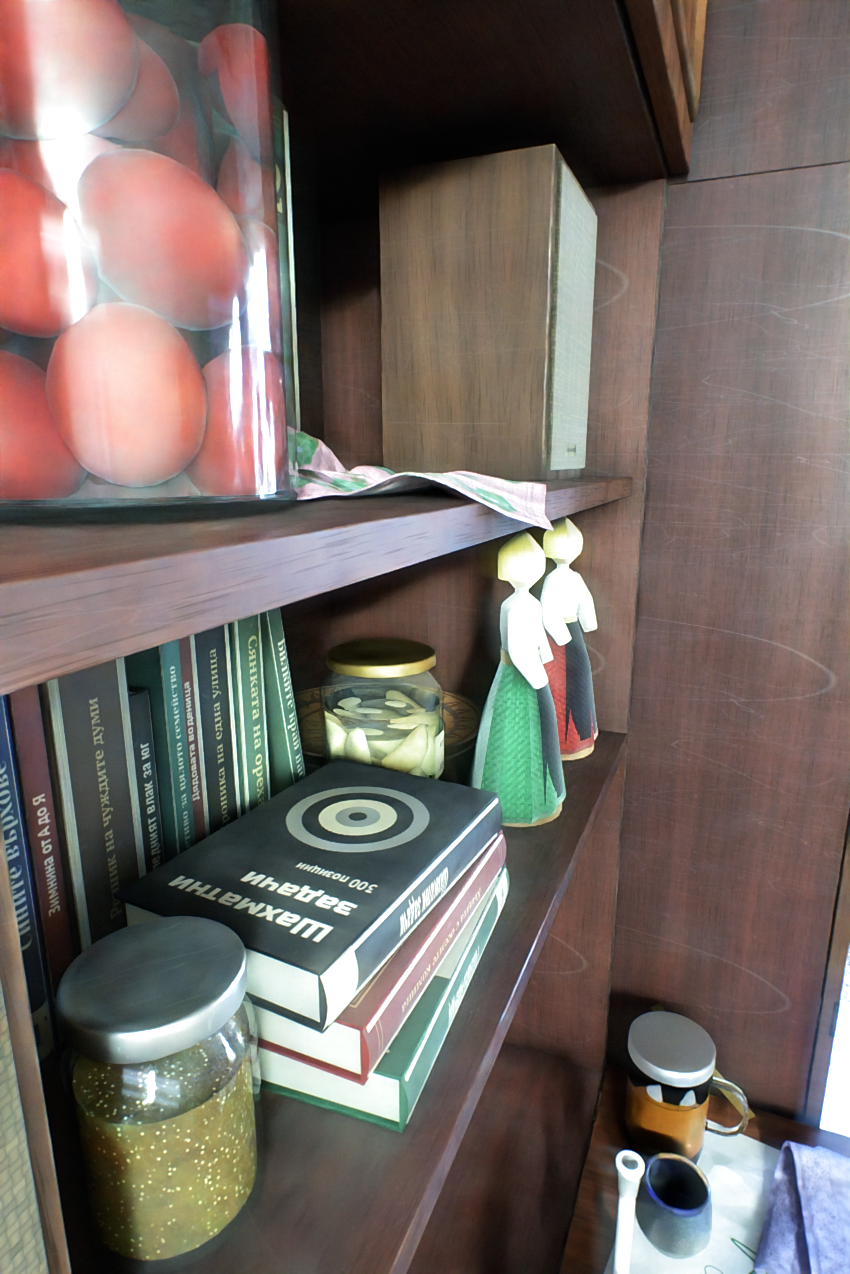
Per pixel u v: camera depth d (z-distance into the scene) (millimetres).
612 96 531
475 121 570
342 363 847
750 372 711
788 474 718
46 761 354
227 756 484
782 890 811
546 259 570
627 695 808
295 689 870
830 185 655
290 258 498
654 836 853
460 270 596
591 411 756
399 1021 345
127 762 399
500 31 450
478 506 323
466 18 437
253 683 501
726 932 846
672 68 521
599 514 776
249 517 244
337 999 313
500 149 622
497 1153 820
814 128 650
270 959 321
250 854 395
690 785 824
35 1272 190
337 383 855
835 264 667
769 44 649
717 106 673
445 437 633
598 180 692
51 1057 373
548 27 446
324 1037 329
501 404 608
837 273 667
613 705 817
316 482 364
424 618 881
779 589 744
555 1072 928
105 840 387
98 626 135
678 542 771
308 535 198
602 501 608
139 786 418
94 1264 280
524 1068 934
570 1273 700
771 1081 866
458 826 425
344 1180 312
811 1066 849
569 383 647
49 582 124
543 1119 862
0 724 328
